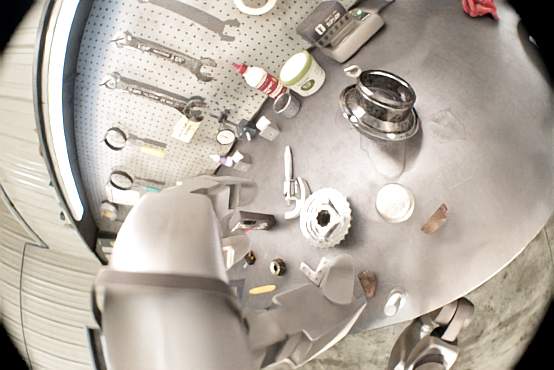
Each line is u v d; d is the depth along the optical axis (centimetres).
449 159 17.9
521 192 6.9
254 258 49.4
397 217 21.3
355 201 30.3
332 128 37.3
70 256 120.5
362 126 23.1
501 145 10.1
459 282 13.1
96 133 45.1
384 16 26.6
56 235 87.1
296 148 45.2
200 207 6.1
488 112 11.5
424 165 21.3
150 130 55.2
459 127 16.4
